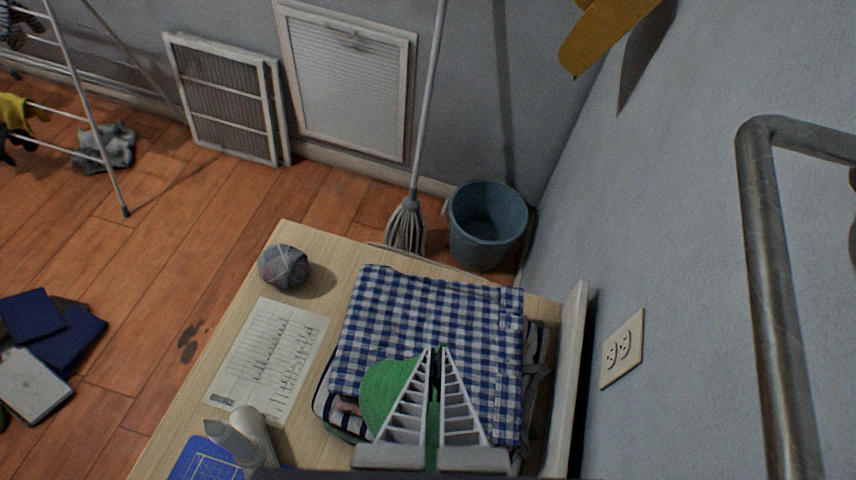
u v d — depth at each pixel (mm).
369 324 672
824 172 323
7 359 1410
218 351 713
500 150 1764
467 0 1338
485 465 164
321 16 1500
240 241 1844
